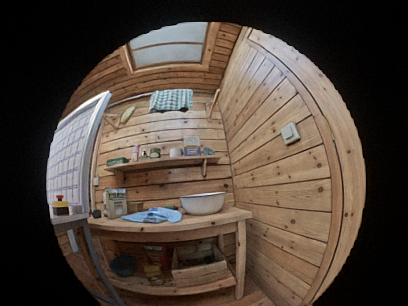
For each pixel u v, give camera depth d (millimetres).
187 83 865
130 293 383
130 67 415
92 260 186
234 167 928
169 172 888
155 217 414
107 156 766
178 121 950
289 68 169
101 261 624
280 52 141
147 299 384
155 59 472
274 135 417
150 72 577
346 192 115
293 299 178
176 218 453
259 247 580
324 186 201
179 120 953
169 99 556
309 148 248
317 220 221
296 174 328
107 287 174
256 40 183
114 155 787
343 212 119
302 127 252
